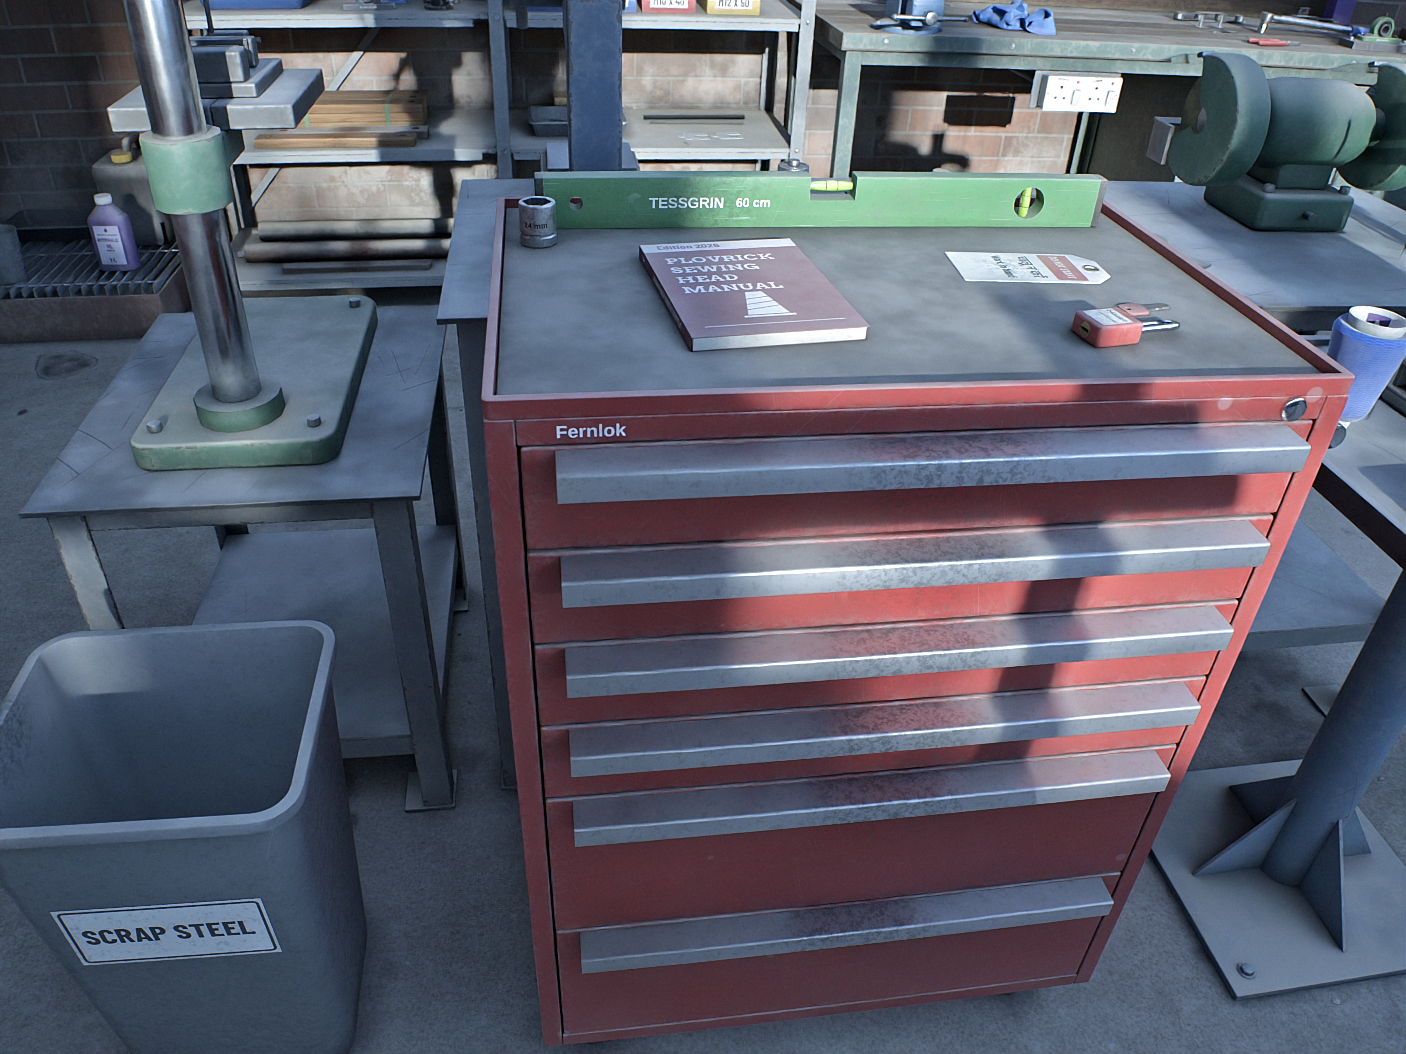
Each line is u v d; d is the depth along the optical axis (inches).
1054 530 33.27
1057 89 111.39
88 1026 51.12
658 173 40.30
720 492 29.01
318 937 44.26
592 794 37.55
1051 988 55.30
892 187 41.41
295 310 63.97
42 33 119.78
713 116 130.78
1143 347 33.47
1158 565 32.97
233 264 48.77
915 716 36.44
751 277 35.78
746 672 33.08
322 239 132.23
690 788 37.98
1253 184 62.46
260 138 113.61
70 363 111.84
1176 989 55.38
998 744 38.90
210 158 44.97
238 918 41.60
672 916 42.22
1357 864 62.01
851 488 29.56
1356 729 53.78
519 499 29.84
